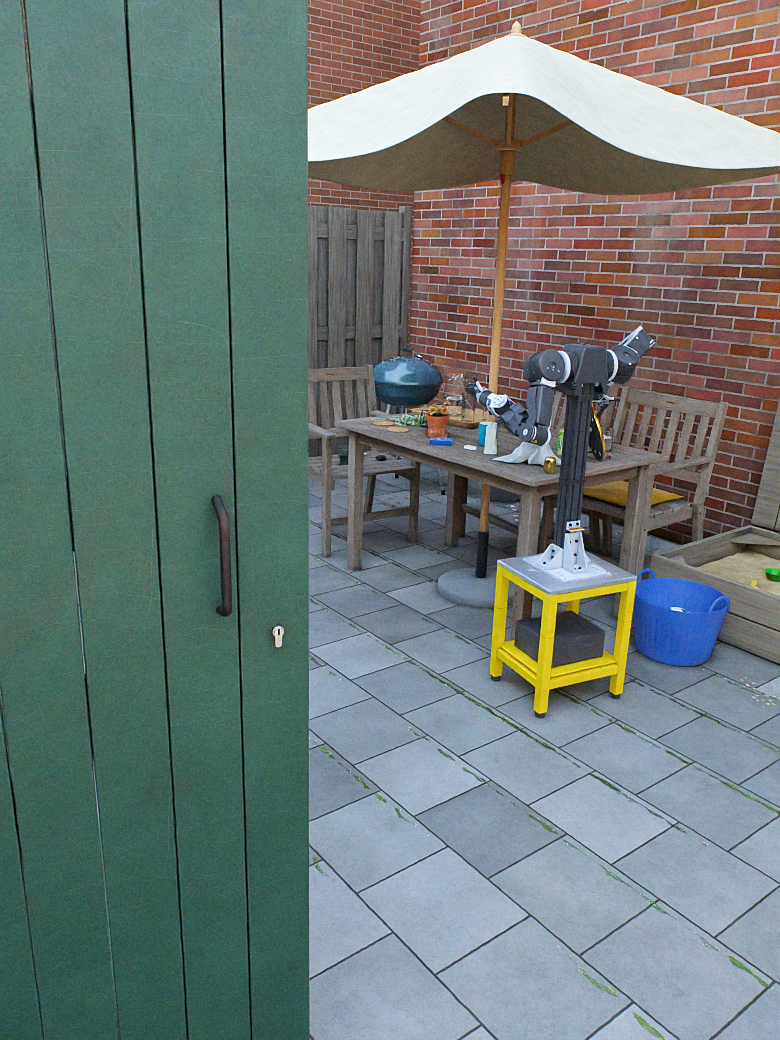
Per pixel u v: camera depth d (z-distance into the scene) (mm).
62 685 1102
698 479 3905
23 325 960
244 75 975
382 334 6133
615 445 3619
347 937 1917
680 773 2573
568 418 2771
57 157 925
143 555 1094
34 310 960
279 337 1082
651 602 3496
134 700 1148
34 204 929
